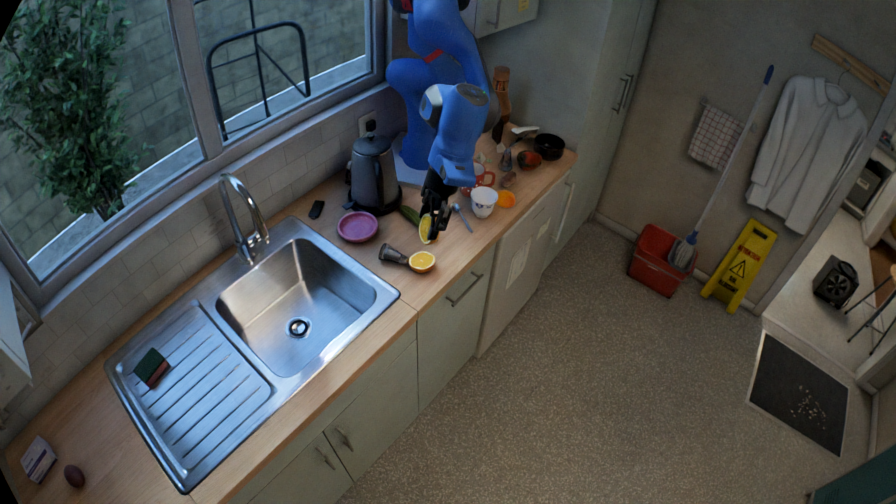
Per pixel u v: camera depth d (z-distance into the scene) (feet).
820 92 4.523
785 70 5.048
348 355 3.503
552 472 5.711
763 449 5.818
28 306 2.293
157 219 3.283
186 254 3.716
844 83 4.414
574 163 5.714
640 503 5.355
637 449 5.953
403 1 3.281
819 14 4.112
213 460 2.728
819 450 5.664
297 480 3.636
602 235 9.038
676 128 6.972
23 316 2.249
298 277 4.617
